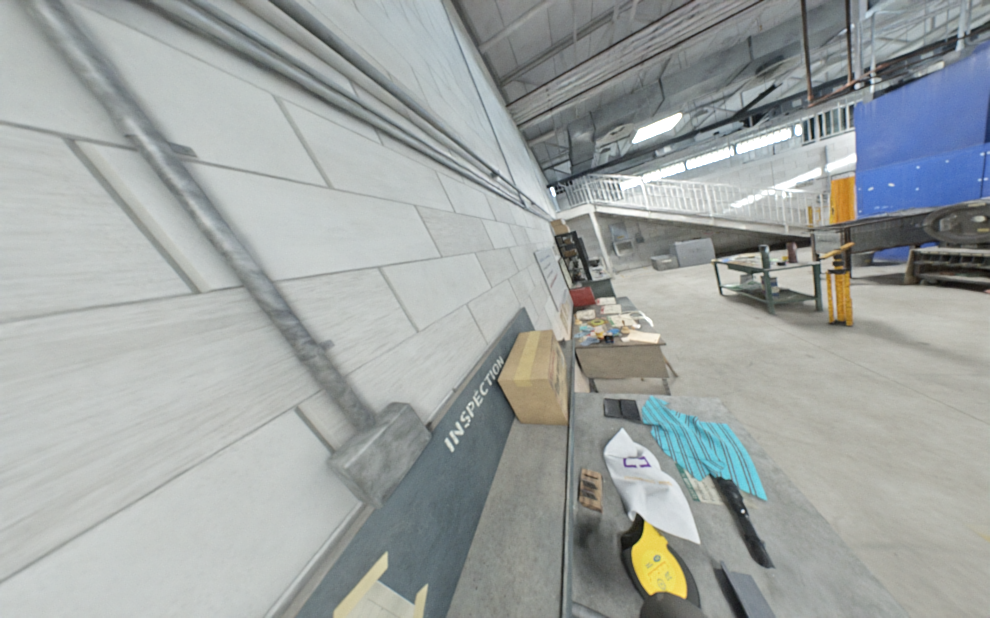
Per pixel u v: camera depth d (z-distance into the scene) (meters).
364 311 0.344
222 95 0.270
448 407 0.409
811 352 1.781
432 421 0.391
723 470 0.624
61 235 0.160
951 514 0.835
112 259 0.174
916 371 1.414
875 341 1.731
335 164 0.381
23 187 0.154
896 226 2.389
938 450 1.020
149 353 0.175
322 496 0.237
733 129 5.501
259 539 0.193
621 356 1.659
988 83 1.959
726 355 1.989
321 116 0.388
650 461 0.667
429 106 0.817
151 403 0.170
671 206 5.827
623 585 0.470
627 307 2.299
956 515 0.830
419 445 0.311
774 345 1.964
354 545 0.231
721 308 2.881
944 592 0.693
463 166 0.887
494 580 0.309
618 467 0.671
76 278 0.160
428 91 0.851
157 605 0.149
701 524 0.531
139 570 0.148
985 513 0.819
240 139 0.272
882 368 1.492
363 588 0.225
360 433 0.277
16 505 0.125
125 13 0.221
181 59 0.247
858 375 1.485
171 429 0.173
